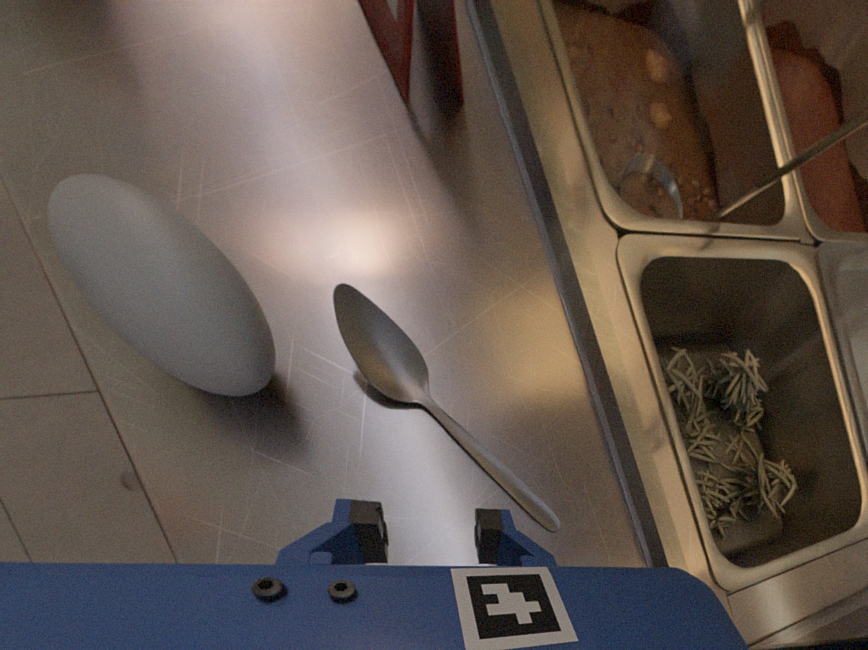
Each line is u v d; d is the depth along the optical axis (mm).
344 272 194
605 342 233
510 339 226
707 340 377
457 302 215
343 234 194
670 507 265
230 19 179
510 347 225
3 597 57
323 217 191
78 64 159
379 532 108
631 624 91
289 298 185
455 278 215
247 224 180
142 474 164
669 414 264
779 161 315
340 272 193
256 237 181
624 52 327
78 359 772
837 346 333
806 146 397
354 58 198
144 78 167
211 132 175
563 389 237
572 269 229
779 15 362
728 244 288
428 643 72
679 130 347
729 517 367
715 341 382
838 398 335
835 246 332
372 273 199
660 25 336
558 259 236
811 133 400
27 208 153
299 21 190
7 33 152
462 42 220
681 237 272
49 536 750
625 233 261
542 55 238
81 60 160
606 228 252
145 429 164
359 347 187
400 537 201
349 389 194
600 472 246
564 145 242
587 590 95
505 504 222
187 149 172
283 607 69
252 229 180
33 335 749
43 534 747
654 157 323
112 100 163
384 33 195
